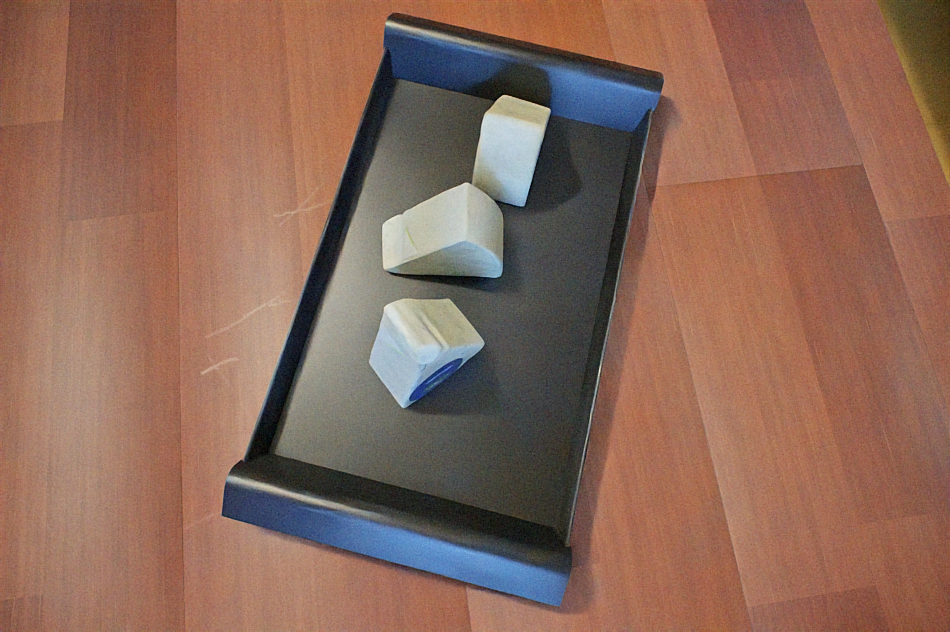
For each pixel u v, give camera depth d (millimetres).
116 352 577
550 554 492
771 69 683
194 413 563
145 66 664
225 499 503
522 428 556
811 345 596
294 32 681
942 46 692
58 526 533
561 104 640
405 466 544
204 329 585
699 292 608
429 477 542
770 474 561
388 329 500
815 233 629
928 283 617
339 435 551
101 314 587
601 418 571
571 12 697
